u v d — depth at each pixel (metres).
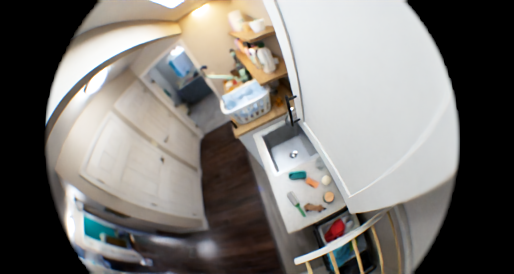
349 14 0.069
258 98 1.101
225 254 1.516
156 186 1.384
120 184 0.859
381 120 0.119
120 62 0.807
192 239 1.816
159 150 1.704
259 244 1.478
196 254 1.619
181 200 1.705
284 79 1.405
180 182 1.886
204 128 3.360
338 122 0.253
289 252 1.275
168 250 1.778
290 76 0.386
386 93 0.091
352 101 0.172
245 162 2.317
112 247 1.156
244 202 1.924
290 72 0.366
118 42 0.255
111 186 0.729
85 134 0.517
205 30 1.451
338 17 0.088
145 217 0.979
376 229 0.476
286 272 1.102
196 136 3.067
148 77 1.764
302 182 0.932
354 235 0.292
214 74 2.094
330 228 0.745
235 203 1.966
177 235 1.944
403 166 0.084
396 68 0.057
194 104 4.483
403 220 0.199
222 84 2.297
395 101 0.081
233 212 1.891
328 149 0.379
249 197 1.941
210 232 1.808
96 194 0.497
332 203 0.753
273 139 1.415
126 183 0.952
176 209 1.513
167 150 1.906
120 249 1.402
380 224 0.433
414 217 0.138
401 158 0.091
